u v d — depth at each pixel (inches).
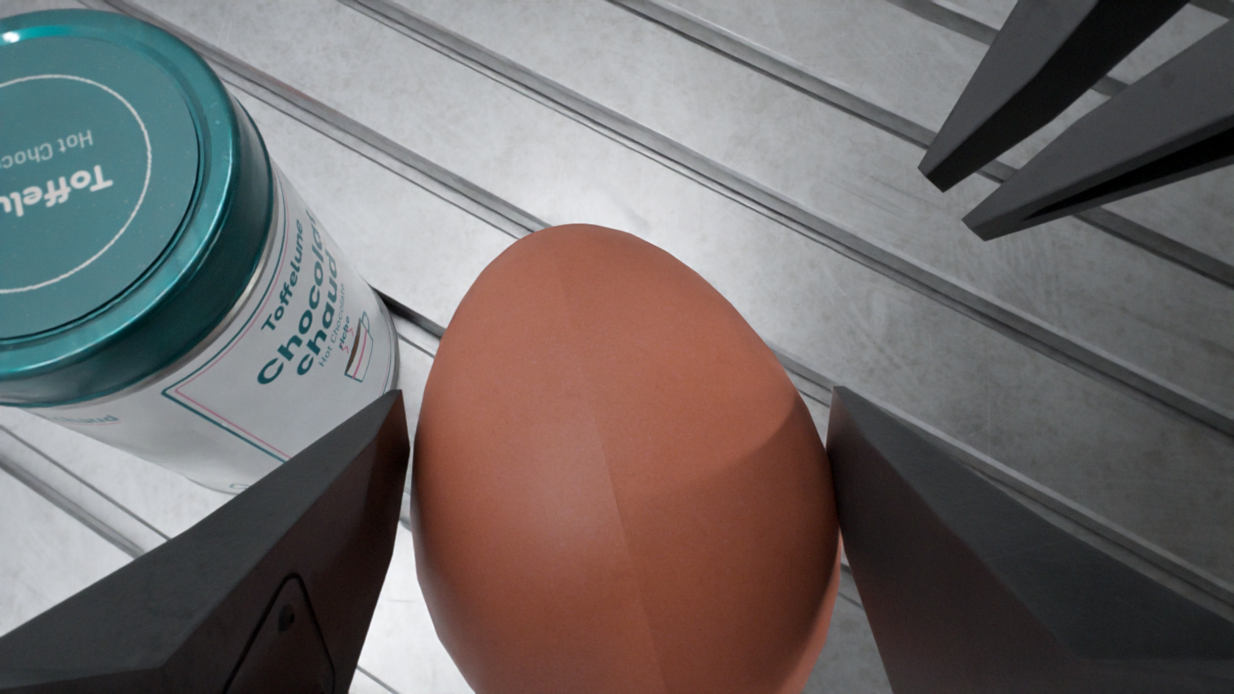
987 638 3.34
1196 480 11.33
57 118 7.75
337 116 13.66
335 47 14.01
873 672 10.74
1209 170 4.32
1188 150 4.20
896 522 4.03
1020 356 11.94
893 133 13.65
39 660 2.85
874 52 13.58
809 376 12.31
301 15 14.23
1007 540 3.45
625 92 13.53
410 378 12.19
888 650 4.24
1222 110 3.56
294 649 3.68
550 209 12.94
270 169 8.24
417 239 12.87
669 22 14.32
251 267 7.91
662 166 13.09
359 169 13.28
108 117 7.74
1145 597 3.11
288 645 3.63
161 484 11.85
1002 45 4.04
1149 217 12.51
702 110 13.37
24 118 7.77
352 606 4.22
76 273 7.26
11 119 7.77
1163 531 11.14
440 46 14.51
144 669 2.74
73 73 7.90
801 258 12.53
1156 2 4.27
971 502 3.72
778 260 12.53
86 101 7.80
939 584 3.68
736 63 13.62
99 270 7.27
